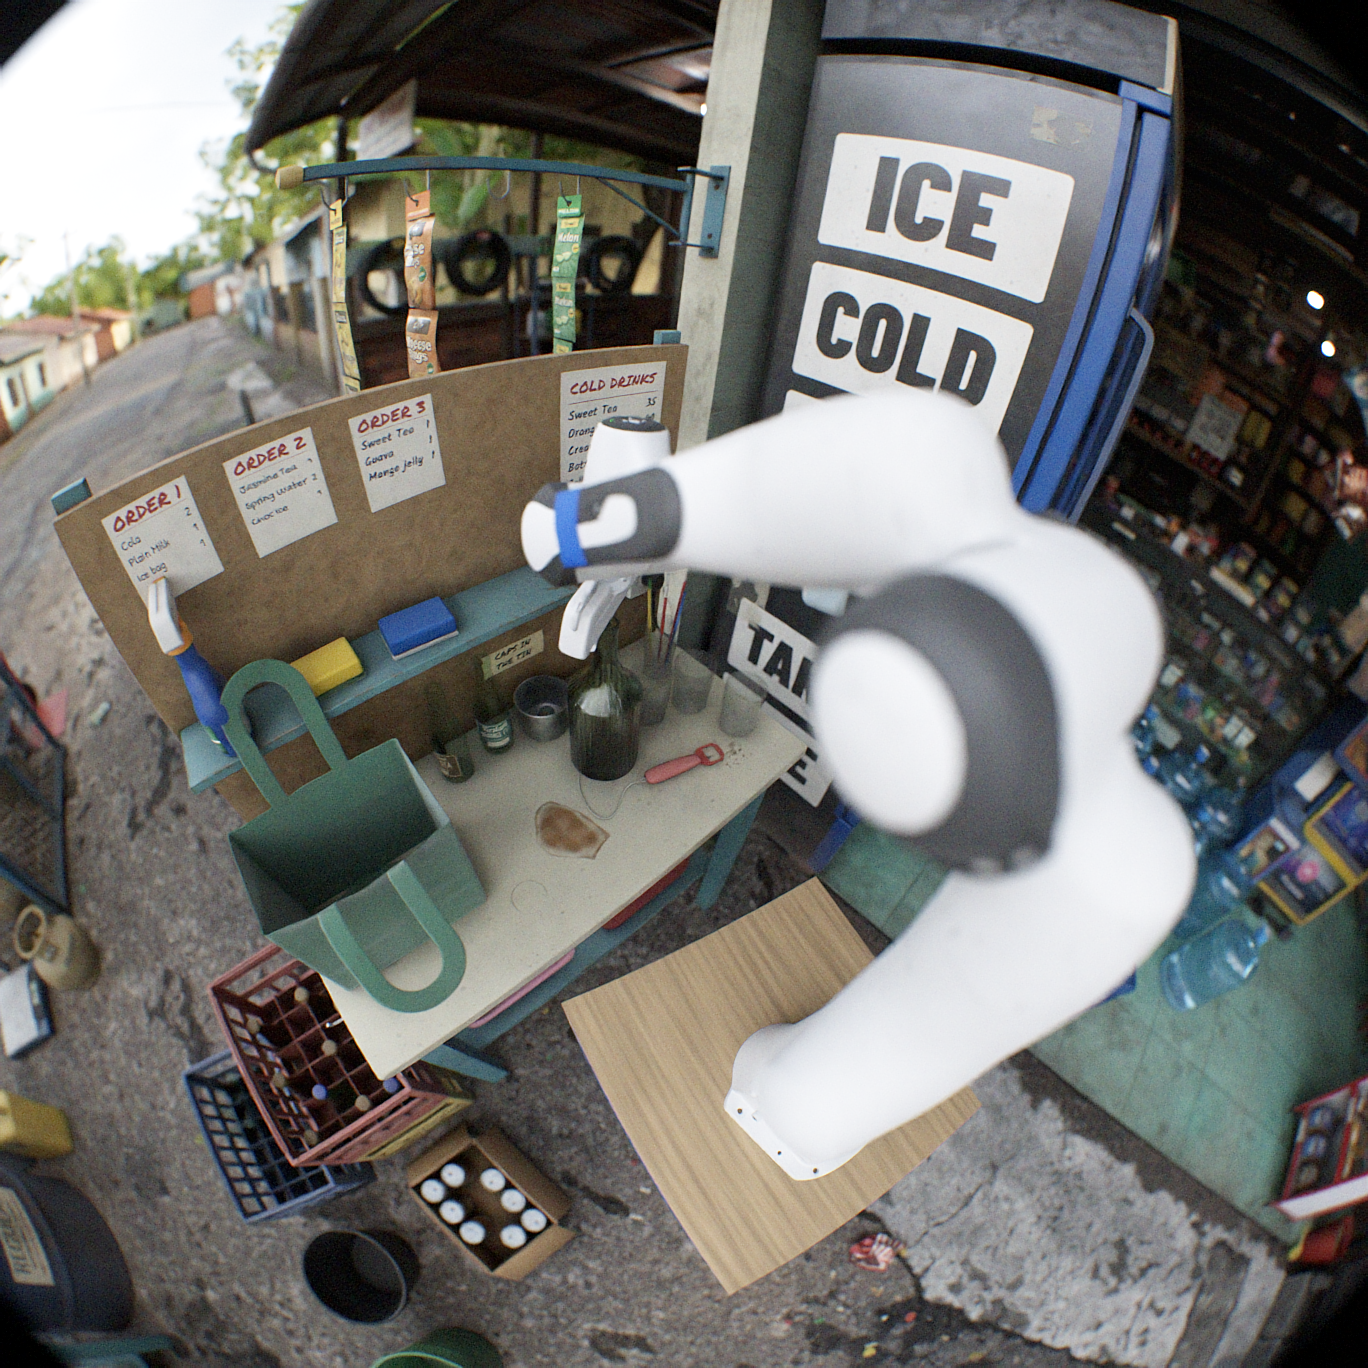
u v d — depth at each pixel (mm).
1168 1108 982
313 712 548
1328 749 1069
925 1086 251
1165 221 475
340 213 386
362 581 620
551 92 1938
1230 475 1307
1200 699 1753
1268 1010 1146
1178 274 1698
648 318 4512
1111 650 153
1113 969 157
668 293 4515
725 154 658
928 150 502
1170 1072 1080
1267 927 993
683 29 1145
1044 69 302
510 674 938
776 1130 294
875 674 159
